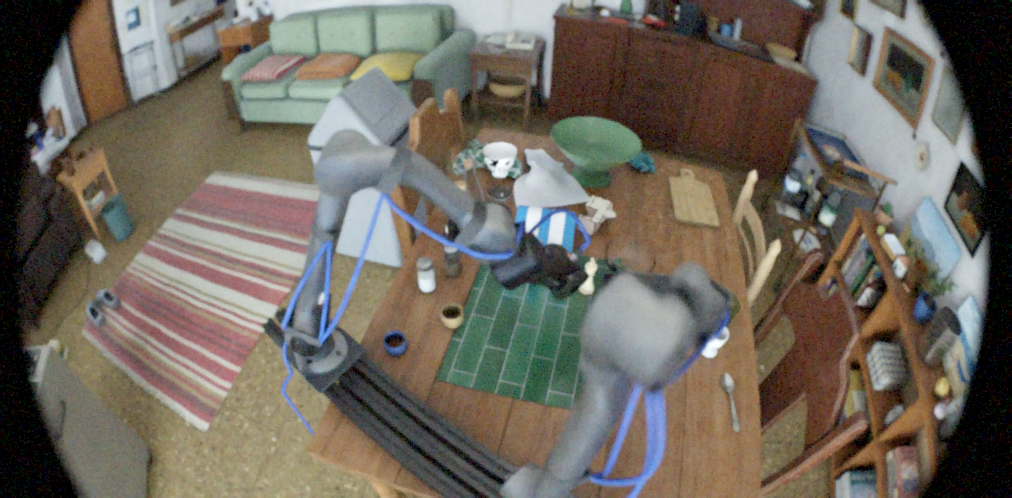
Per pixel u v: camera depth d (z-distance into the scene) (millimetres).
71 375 854
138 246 2168
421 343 911
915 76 1150
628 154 1276
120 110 4020
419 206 2173
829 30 2032
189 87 4205
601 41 2516
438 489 660
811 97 2274
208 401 1499
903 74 1255
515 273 662
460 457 706
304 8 3193
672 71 2530
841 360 641
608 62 2599
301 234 2261
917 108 1179
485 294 1010
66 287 1852
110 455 945
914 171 1256
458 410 803
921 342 924
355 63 2891
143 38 3601
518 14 2939
